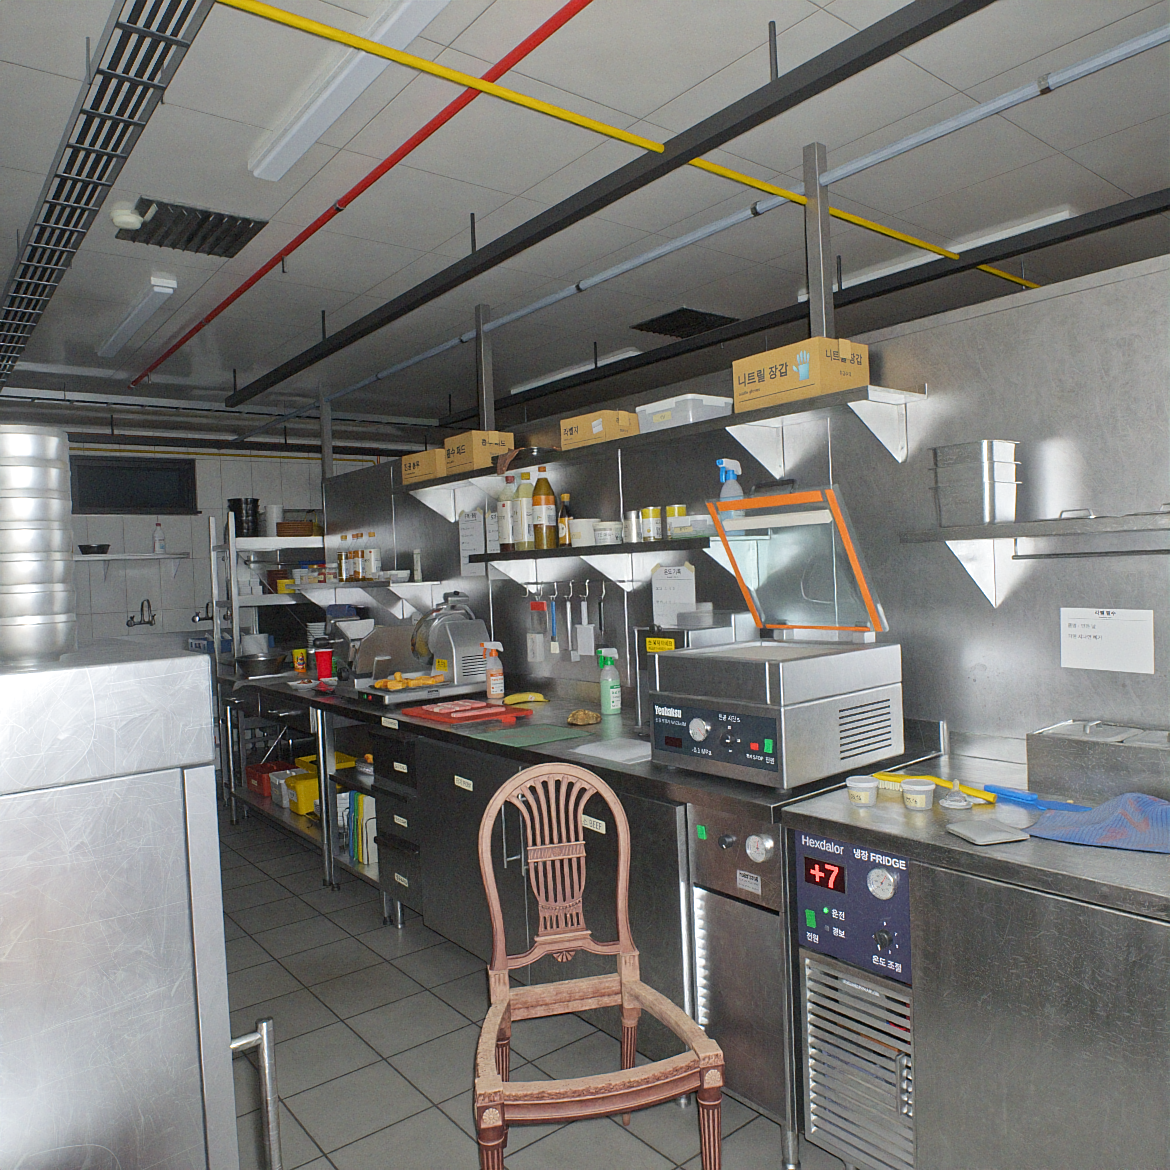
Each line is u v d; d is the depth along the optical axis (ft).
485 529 13.246
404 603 15.395
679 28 6.549
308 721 13.131
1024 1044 4.878
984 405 7.244
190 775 3.427
